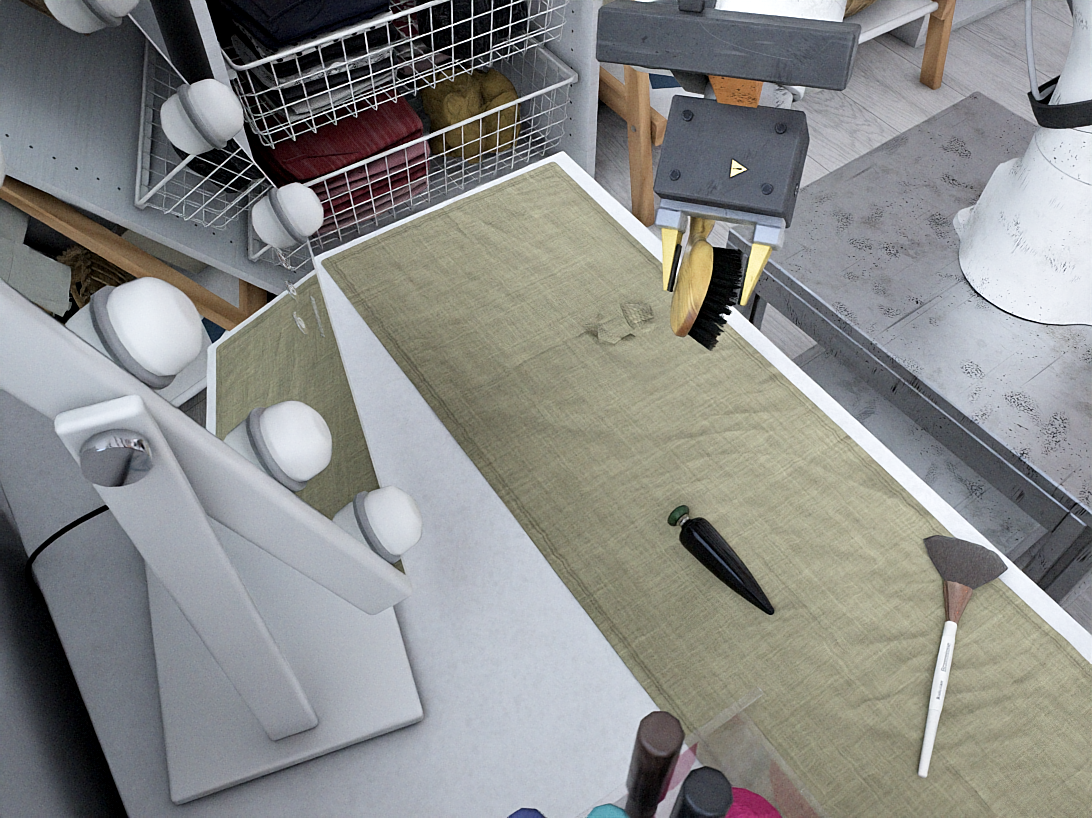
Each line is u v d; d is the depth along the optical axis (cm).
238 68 116.4
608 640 59.2
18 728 53.5
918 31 193.6
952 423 82.2
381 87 136.7
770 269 92.0
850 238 93.3
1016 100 185.4
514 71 168.9
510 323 75.5
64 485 66.2
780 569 62.2
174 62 86.2
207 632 42.6
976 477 101.6
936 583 61.6
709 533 61.2
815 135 178.5
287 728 53.2
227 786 53.2
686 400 70.8
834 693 57.1
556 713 56.4
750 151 53.7
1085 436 78.7
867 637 59.3
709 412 70.1
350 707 55.3
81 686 57.4
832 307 87.6
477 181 155.1
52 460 67.5
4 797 46.0
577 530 64.0
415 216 83.4
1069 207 78.9
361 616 58.8
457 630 59.7
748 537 63.7
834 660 58.4
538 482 66.3
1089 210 78.2
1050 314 85.8
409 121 144.3
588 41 144.7
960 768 54.4
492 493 65.9
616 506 65.1
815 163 173.4
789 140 53.1
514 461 67.4
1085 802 53.3
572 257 80.1
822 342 91.3
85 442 30.9
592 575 61.9
